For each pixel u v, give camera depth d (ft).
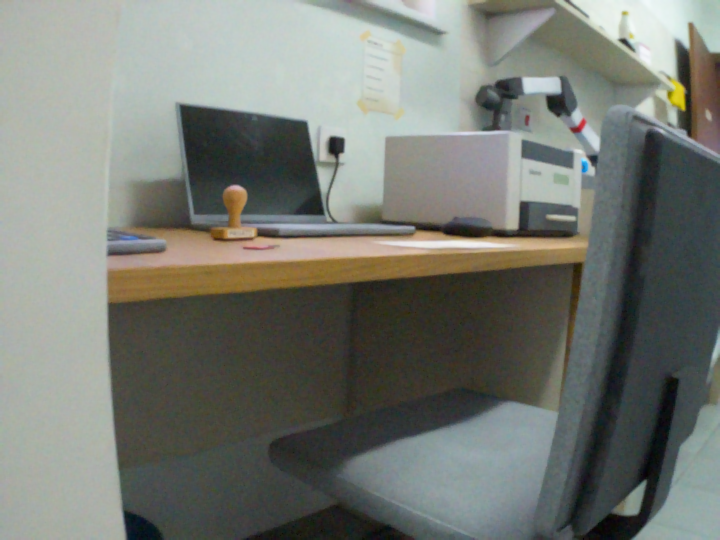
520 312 3.889
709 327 2.428
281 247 2.350
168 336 3.792
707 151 2.281
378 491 2.379
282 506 4.800
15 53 0.642
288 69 4.397
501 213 4.043
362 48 4.906
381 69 5.086
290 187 3.980
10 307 0.681
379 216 5.260
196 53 3.833
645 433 2.014
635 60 7.228
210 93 3.957
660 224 1.683
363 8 4.862
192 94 3.859
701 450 6.287
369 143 5.083
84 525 0.770
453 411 3.345
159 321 3.736
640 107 9.777
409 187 4.576
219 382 4.107
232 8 3.976
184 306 3.858
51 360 0.727
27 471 0.706
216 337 4.058
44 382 0.721
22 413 0.700
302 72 4.494
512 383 3.949
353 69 4.862
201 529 4.238
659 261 1.731
